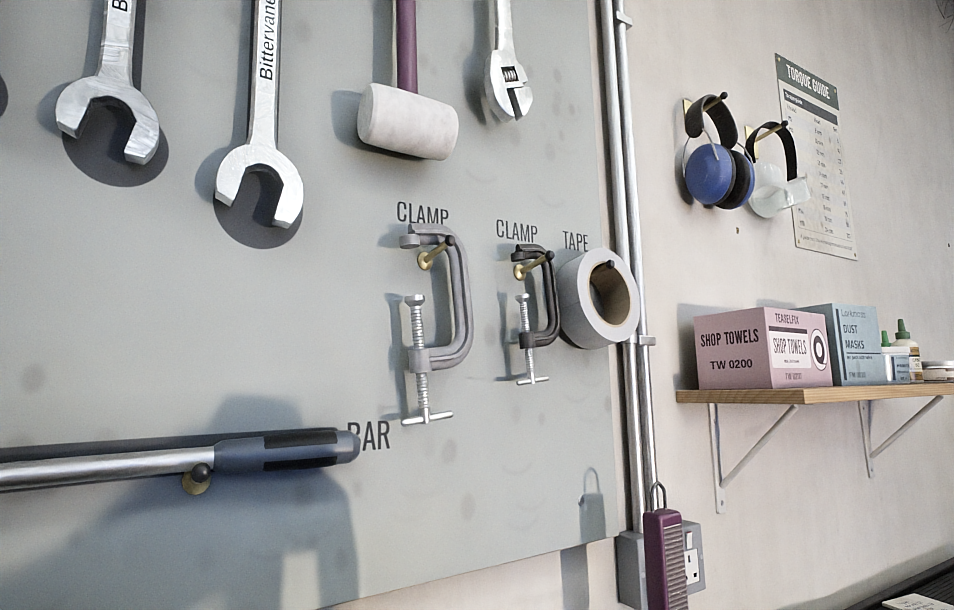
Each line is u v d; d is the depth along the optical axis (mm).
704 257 933
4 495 380
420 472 552
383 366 546
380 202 569
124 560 411
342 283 534
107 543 407
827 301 1158
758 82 1122
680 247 899
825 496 1044
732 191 898
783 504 963
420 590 571
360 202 557
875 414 1207
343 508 505
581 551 697
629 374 760
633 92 886
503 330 634
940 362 1052
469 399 596
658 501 757
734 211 1006
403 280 572
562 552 680
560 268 690
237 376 471
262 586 459
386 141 526
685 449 837
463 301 562
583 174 745
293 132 528
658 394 819
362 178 562
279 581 467
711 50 1038
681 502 815
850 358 876
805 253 1134
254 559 458
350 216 549
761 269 1030
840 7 1407
